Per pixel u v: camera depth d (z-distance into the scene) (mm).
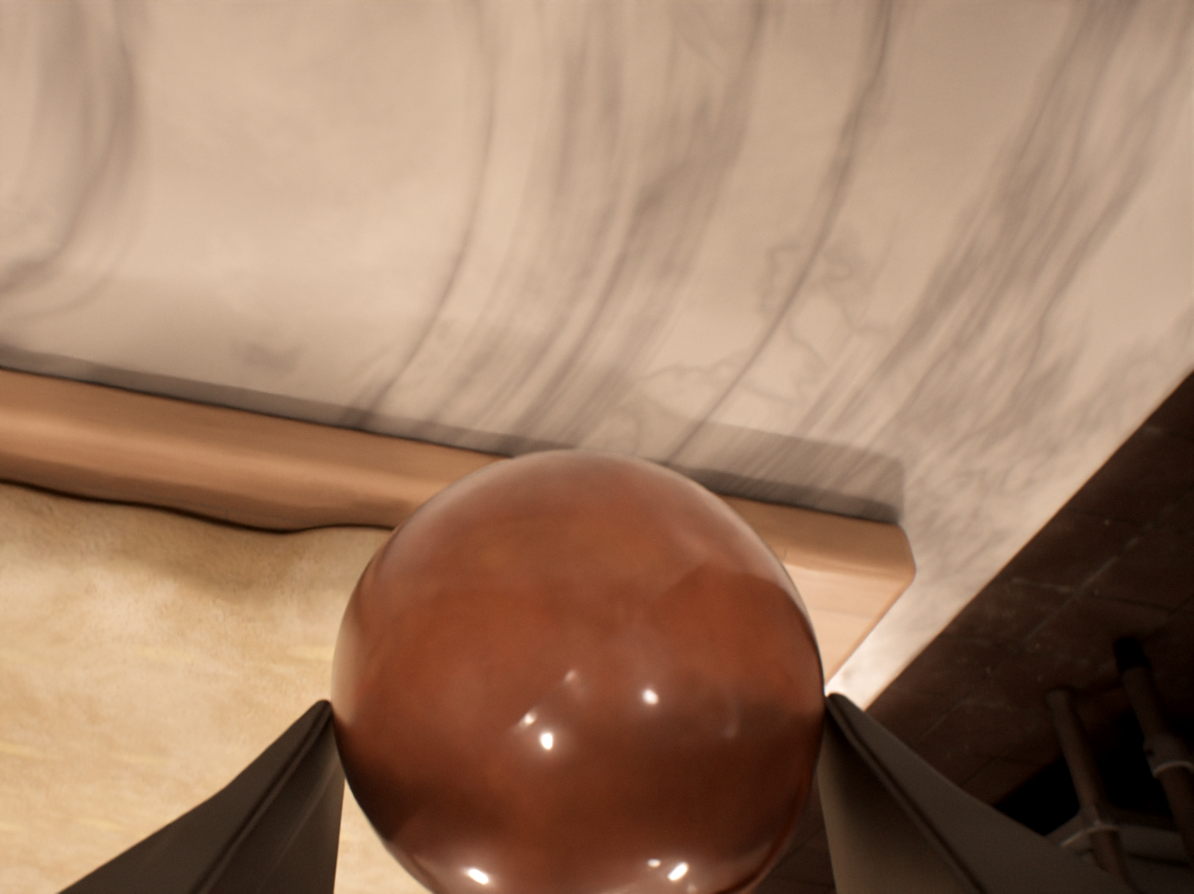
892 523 235
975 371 201
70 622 225
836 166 173
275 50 168
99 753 268
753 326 199
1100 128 164
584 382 213
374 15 162
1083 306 188
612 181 179
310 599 214
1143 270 182
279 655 226
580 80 167
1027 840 95
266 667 231
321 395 222
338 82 171
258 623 218
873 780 111
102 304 210
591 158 176
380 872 305
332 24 164
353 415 226
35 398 218
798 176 175
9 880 341
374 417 226
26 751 272
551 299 198
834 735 125
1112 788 2027
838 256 186
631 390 213
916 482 225
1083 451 214
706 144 173
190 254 199
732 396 212
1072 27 153
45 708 254
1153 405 204
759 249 186
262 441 220
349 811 280
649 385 212
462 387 217
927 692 1851
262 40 167
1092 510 1482
